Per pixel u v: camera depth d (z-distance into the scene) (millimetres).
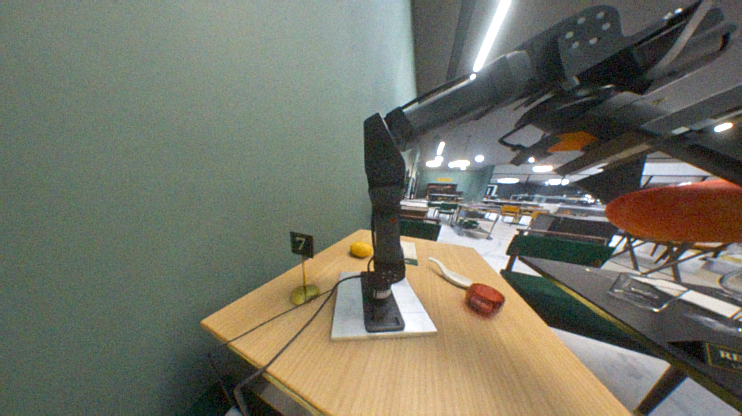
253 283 436
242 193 359
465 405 175
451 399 180
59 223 182
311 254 288
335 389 183
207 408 293
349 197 896
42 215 172
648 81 144
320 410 166
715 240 118
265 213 424
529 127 3189
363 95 791
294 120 446
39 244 174
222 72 284
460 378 201
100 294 216
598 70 164
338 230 856
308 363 208
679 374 490
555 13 1229
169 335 294
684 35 129
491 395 185
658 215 131
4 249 160
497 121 3016
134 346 256
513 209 4098
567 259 830
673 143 119
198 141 274
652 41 137
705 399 618
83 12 170
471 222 3373
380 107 1044
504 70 158
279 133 412
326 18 474
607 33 135
